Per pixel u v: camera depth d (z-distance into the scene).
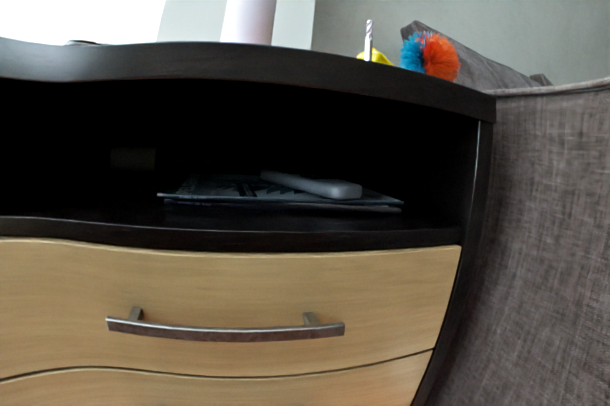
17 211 0.214
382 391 0.331
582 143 0.249
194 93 0.304
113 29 1.011
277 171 0.452
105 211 0.263
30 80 0.181
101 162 0.516
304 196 0.372
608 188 0.223
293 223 0.301
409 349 0.327
